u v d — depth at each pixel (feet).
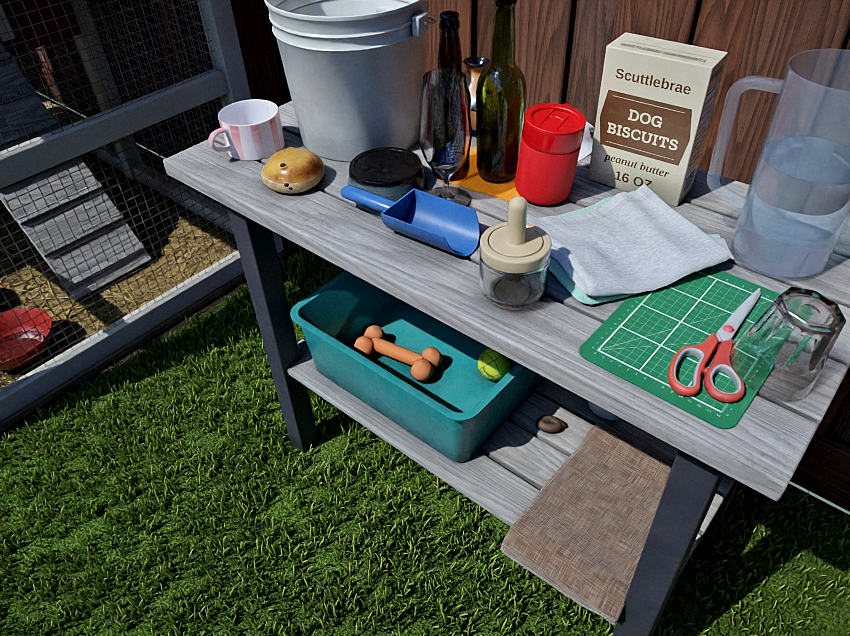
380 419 4.273
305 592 4.392
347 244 2.998
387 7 3.654
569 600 4.257
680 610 4.233
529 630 4.169
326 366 4.410
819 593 4.288
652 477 3.858
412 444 4.120
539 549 3.561
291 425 5.071
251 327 6.176
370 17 3.012
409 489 4.838
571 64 4.364
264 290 4.137
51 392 5.780
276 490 4.978
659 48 2.869
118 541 4.649
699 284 2.711
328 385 4.503
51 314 6.521
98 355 6.006
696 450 2.178
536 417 4.248
